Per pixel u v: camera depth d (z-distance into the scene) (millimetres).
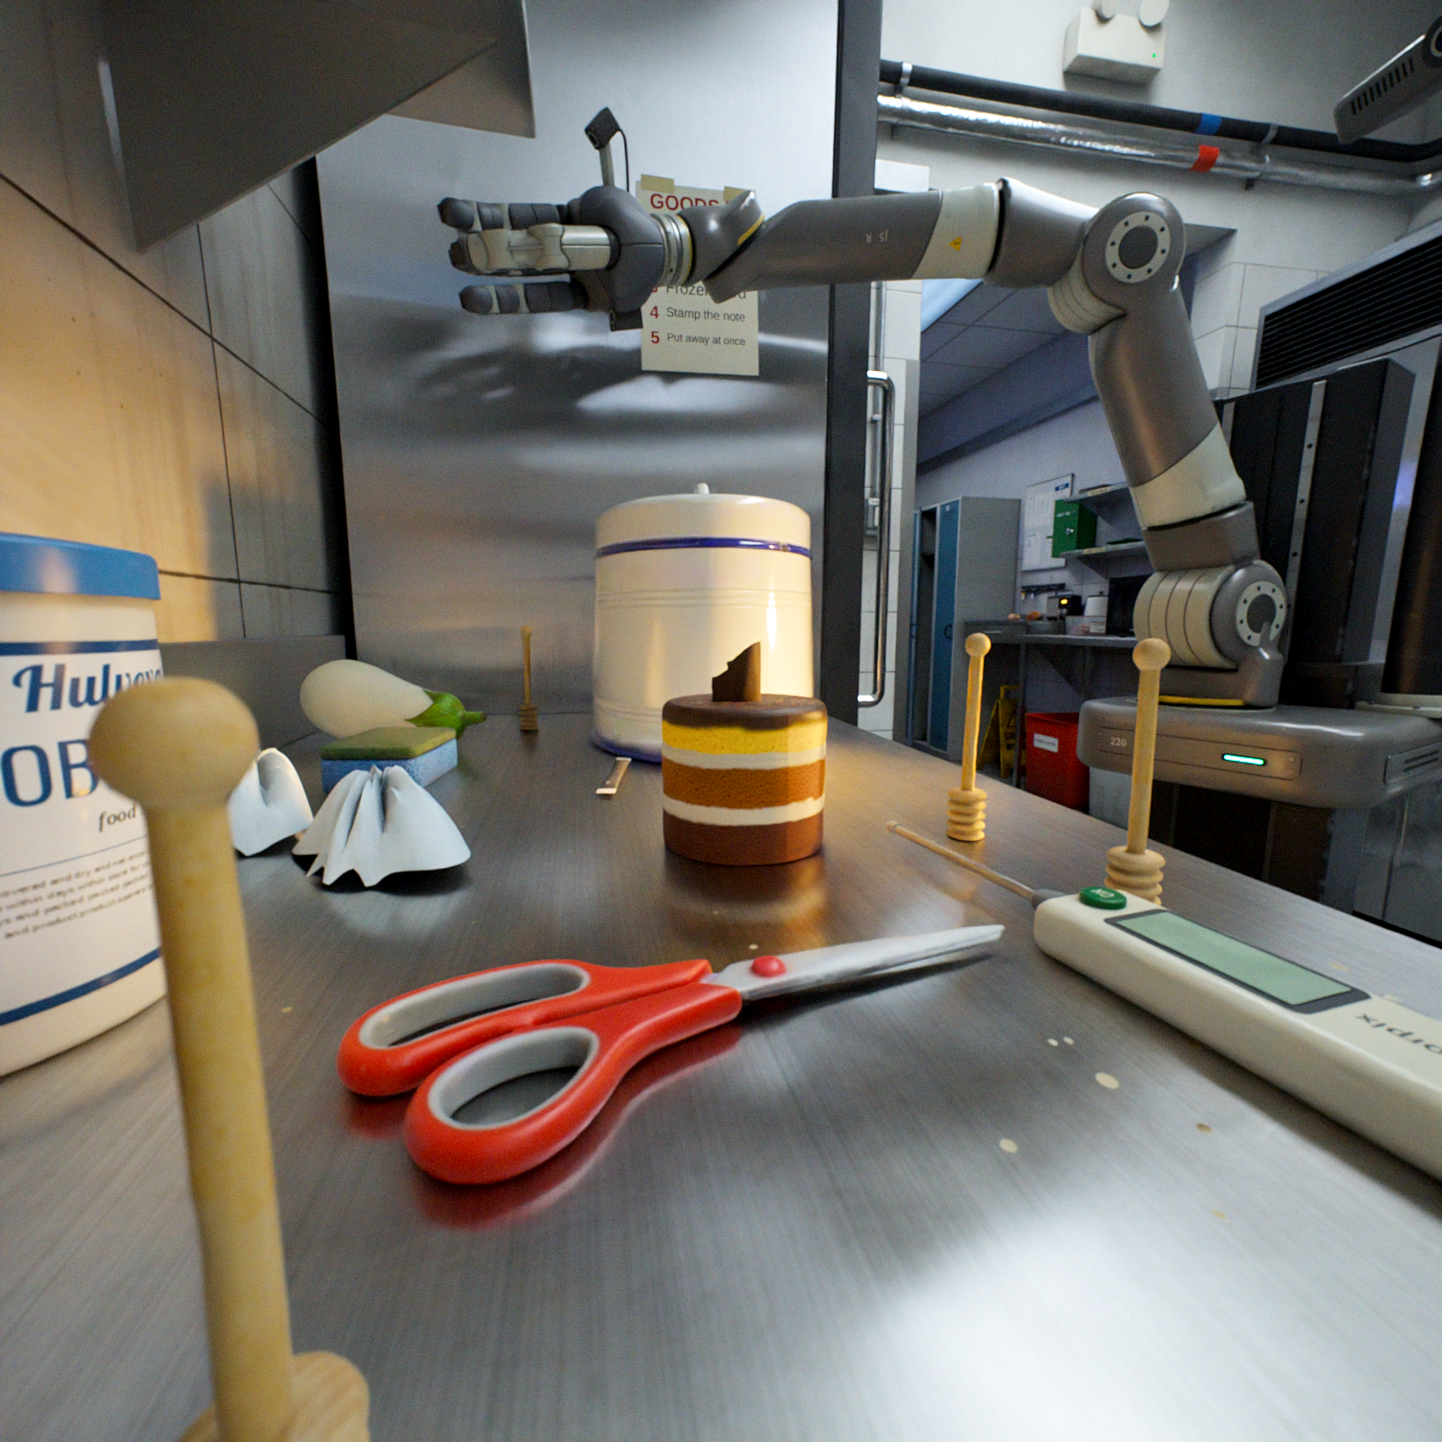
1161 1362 112
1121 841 376
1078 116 2232
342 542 889
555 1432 101
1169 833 957
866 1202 140
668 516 552
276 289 715
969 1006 213
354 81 499
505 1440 100
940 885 312
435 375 811
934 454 5853
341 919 272
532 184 804
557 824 403
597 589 646
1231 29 2298
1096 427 4021
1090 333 769
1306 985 186
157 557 499
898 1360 111
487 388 825
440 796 464
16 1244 132
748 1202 140
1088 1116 166
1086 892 243
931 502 5928
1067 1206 140
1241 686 765
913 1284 123
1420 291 1865
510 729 753
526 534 859
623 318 684
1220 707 772
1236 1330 117
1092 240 680
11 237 387
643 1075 180
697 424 883
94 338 446
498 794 471
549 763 575
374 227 777
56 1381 109
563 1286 122
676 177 835
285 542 715
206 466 568
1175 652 806
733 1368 109
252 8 481
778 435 907
